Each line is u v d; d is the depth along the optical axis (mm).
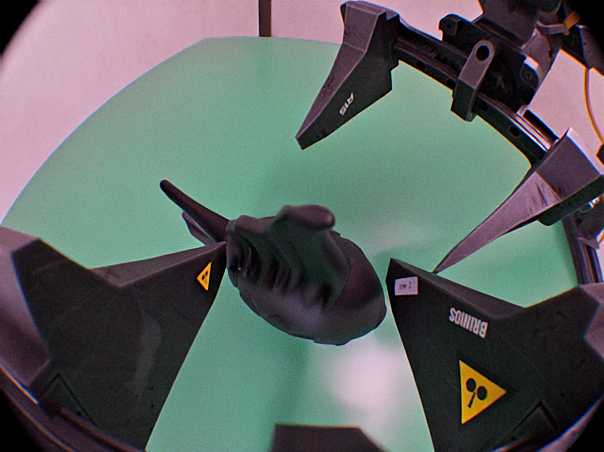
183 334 66
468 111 104
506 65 82
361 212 237
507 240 225
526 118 88
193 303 72
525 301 184
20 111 280
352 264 88
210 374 152
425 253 214
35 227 208
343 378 155
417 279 74
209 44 555
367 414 140
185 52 525
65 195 239
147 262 59
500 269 205
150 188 246
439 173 277
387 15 99
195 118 323
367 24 99
